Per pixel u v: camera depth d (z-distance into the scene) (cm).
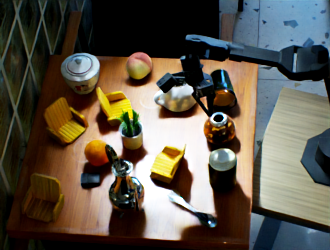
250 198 237.5
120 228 233.9
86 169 247.4
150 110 260.1
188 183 242.0
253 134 251.8
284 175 248.4
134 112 246.0
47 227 235.5
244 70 268.2
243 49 220.6
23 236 237.8
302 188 245.1
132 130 245.0
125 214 236.7
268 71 367.4
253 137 251.0
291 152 253.6
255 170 250.2
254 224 318.9
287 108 264.4
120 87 266.8
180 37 319.0
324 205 241.0
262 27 384.7
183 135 253.1
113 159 227.5
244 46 222.0
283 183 246.7
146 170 245.8
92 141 244.4
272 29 383.5
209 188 240.5
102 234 233.0
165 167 245.1
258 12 391.0
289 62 219.1
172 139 252.4
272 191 245.2
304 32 381.1
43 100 265.4
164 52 320.4
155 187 241.9
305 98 266.6
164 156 247.7
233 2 396.3
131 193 229.7
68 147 252.9
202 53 220.8
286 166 250.4
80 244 265.7
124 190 228.6
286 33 381.4
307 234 285.8
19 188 244.5
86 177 244.0
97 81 263.6
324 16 386.9
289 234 286.3
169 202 238.3
